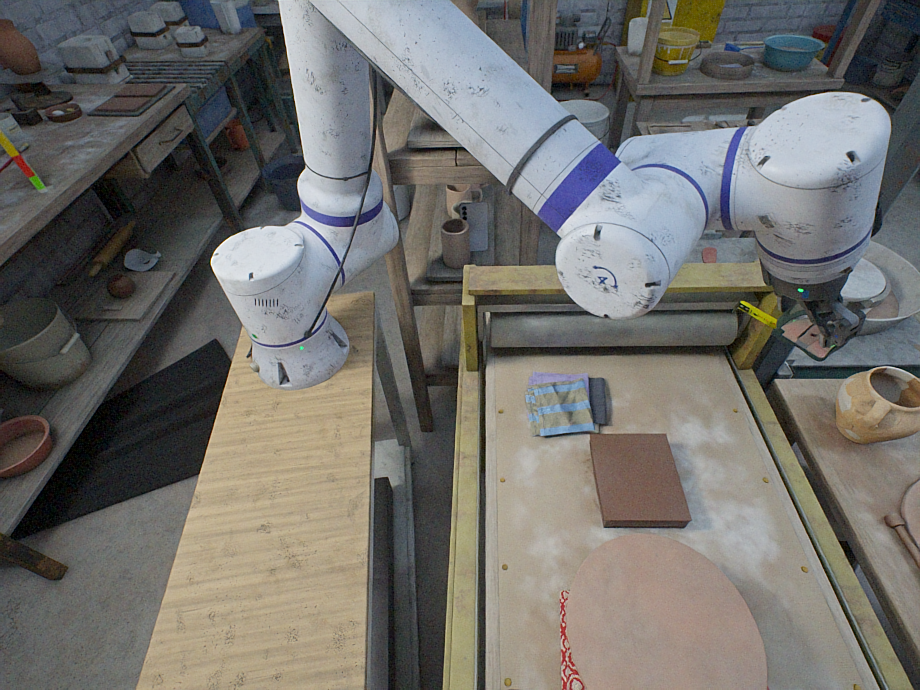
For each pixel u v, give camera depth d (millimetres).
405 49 426
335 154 804
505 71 420
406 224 2861
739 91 2174
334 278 910
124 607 1479
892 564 788
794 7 3883
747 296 953
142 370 2124
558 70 3936
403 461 1625
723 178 458
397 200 2774
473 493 854
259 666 670
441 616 1438
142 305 2033
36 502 1711
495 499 835
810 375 1440
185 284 2522
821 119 414
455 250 1353
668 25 3583
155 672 670
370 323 1126
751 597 722
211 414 1942
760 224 467
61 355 1710
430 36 417
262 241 876
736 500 823
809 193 411
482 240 1432
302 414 954
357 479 856
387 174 1094
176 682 661
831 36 3745
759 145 432
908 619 736
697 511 812
